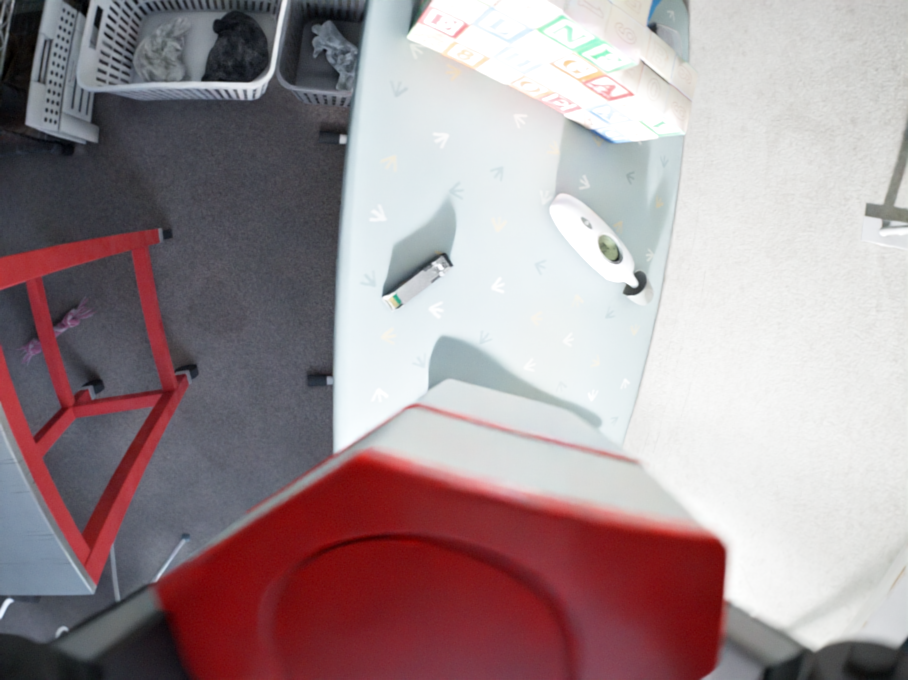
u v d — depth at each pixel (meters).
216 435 1.133
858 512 0.230
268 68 0.886
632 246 0.395
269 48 0.867
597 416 0.448
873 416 0.229
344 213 0.296
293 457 1.245
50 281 0.821
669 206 0.399
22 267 0.328
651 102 0.251
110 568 1.099
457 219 0.324
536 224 0.350
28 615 0.986
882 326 0.224
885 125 0.196
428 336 0.346
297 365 1.166
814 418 0.283
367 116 0.275
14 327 0.800
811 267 0.286
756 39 0.292
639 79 0.243
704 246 0.402
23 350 0.825
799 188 0.288
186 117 0.853
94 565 0.373
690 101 0.263
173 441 1.086
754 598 0.312
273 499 0.054
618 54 0.206
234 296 1.044
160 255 0.935
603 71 0.232
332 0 0.855
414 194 0.306
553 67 0.250
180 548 1.185
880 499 0.213
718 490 0.378
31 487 0.296
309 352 1.168
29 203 0.735
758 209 0.333
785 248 0.310
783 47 0.267
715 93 0.358
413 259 0.321
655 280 0.421
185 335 1.021
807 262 0.289
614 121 0.303
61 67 0.524
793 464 0.299
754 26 0.289
